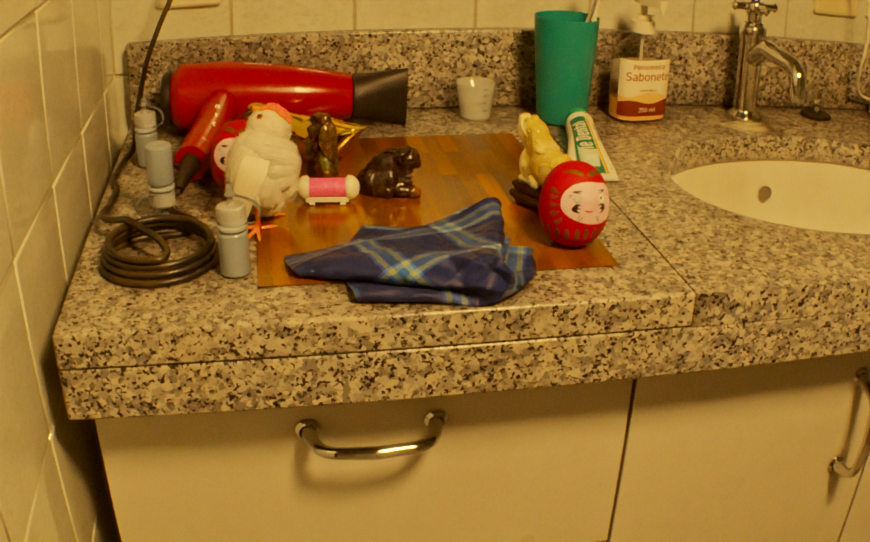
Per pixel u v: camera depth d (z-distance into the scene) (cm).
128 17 107.6
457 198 89.4
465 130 109.4
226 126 86.8
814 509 94.4
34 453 64.0
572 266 76.5
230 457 78.0
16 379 61.1
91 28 94.6
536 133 84.7
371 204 87.7
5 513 54.8
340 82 105.5
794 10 121.5
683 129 112.9
